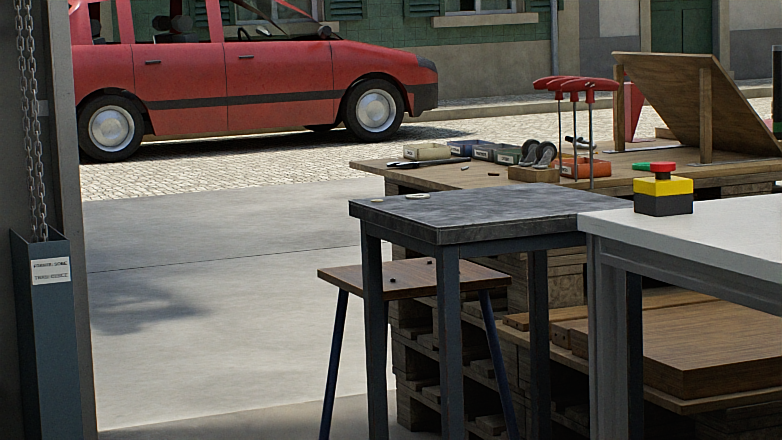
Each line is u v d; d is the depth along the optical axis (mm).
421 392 3990
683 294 3421
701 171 3480
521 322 3194
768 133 3616
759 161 3624
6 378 3874
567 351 2996
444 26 17164
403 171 3707
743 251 1981
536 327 2872
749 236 2098
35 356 3601
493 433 3567
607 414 2387
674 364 2640
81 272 3809
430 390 3922
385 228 2623
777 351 2705
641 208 2346
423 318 4031
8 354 3869
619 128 3944
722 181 3499
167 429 4173
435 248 2426
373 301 2737
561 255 3362
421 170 3714
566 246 2486
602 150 4016
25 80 3728
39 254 3570
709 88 3563
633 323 2553
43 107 3822
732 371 2636
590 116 2550
